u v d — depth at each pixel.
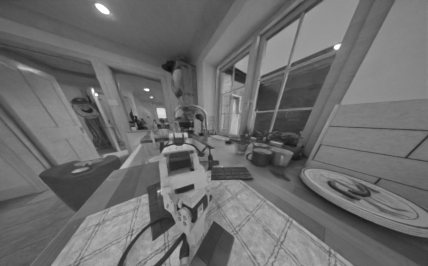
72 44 0.812
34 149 0.934
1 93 0.786
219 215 0.181
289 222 0.172
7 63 0.854
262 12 0.506
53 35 0.753
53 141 1.081
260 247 0.137
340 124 0.287
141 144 0.772
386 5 0.278
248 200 0.217
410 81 0.202
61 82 1.694
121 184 0.264
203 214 0.120
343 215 0.190
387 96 0.224
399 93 0.213
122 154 1.684
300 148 0.426
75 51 0.821
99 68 0.925
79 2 0.593
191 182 0.117
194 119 1.158
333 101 0.393
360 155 0.268
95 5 0.605
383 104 0.227
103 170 0.678
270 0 0.455
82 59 0.869
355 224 0.173
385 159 0.238
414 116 0.202
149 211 0.183
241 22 0.560
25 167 0.865
